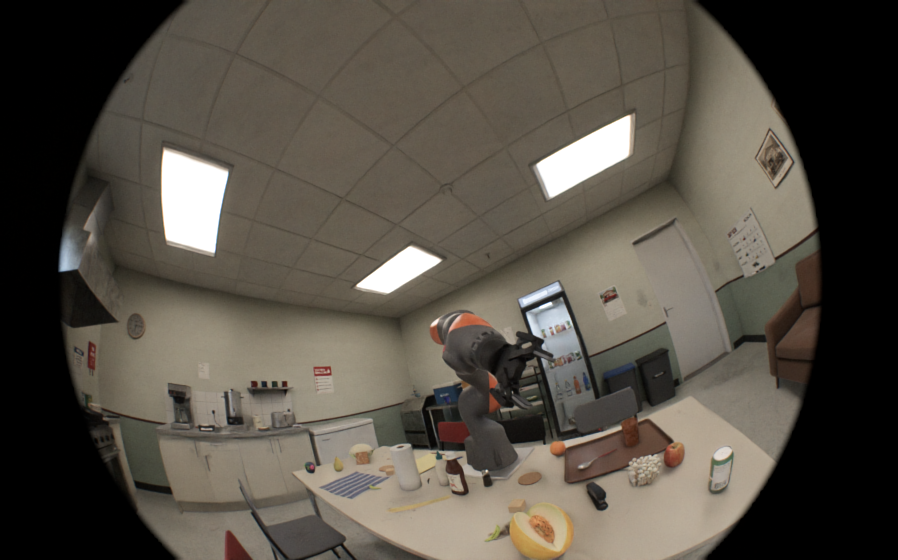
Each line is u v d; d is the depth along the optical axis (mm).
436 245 2566
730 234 1028
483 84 992
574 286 2816
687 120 941
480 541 337
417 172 1566
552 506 316
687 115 892
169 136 452
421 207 1930
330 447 1993
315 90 793
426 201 1880
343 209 1703
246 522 649
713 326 1456
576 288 2793
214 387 1570
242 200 1217
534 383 2730
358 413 3062
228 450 1097
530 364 2985
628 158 1657
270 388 2048
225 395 1479
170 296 1406
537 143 1476
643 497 230
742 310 1001
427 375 4068
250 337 2254
